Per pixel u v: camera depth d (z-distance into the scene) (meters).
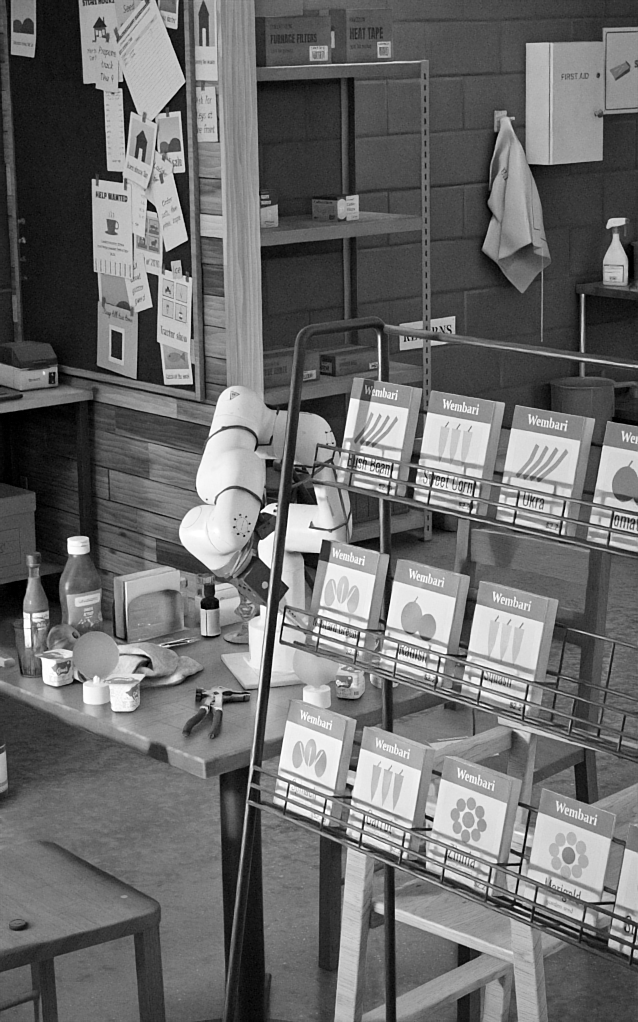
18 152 6.942
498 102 8.455
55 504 7.127
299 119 7.822
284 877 4.852
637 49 8.914
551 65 8.410
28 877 3.685
